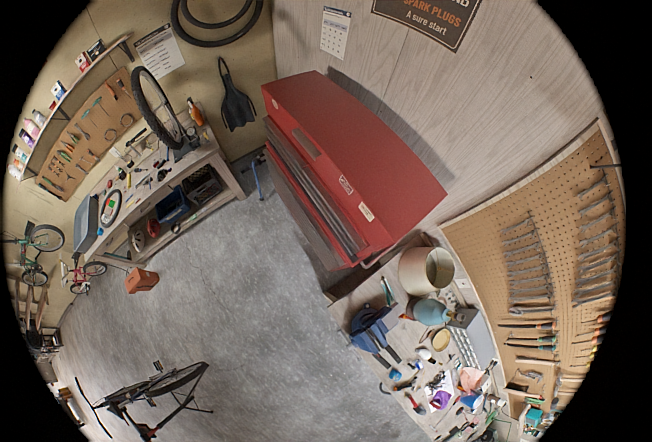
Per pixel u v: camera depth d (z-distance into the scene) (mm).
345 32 544
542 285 277
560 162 145
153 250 1549
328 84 701
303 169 741
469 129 418
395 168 555
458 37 229
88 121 458
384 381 679
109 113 585
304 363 1428
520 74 145
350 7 408
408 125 655
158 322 1408
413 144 693
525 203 313
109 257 1025
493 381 557
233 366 1360
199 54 781
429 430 500
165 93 863
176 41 574
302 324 1561
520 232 360
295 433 1092
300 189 983
